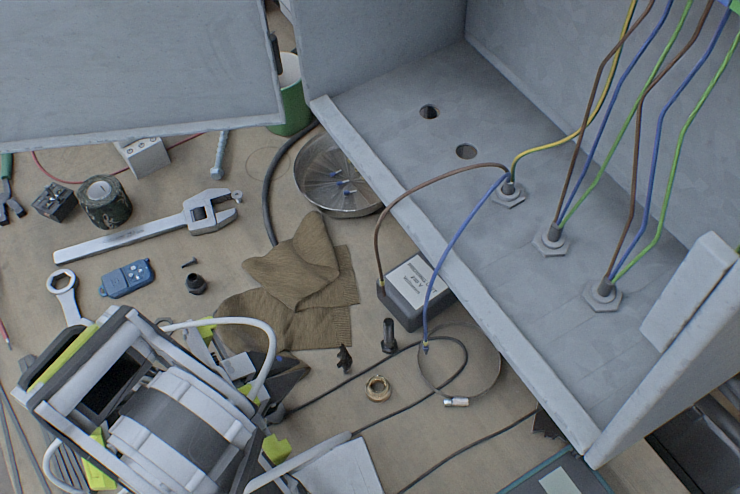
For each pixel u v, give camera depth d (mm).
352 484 717
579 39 532
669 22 447
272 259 879
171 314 852
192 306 856
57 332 845
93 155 1007
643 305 524
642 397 357
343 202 921
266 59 598
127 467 388
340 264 878
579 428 465
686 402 445
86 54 575
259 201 944
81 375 393
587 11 510
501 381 782
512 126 633
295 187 955
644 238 558
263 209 926
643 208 574
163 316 851
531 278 542
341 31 609
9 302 873
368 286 860
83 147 1017
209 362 642
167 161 985
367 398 778
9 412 788
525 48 599
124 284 864
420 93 663
